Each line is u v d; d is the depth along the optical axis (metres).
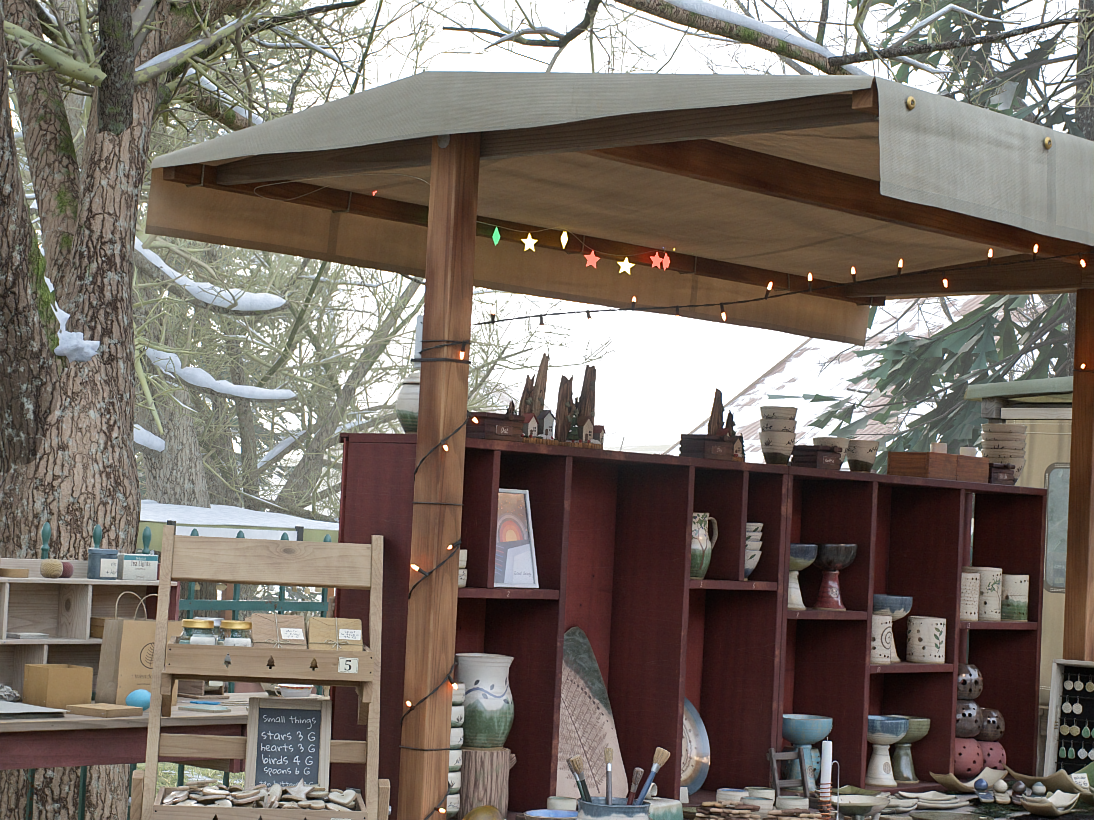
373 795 4.211
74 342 8.483
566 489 4.757
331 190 5.182
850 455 5.623
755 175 5.048
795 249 6.004
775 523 5.289
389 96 4.411
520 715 4.793
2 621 6.524
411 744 4.338
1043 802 5.124
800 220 5.697
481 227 5.527
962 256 6.336
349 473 4.592
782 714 5.284
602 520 5.141
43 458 8.417
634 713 5.099
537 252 5.763
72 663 6.863
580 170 5.090
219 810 3.976
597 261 5.921
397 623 4.472
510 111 4.187
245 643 4.174
